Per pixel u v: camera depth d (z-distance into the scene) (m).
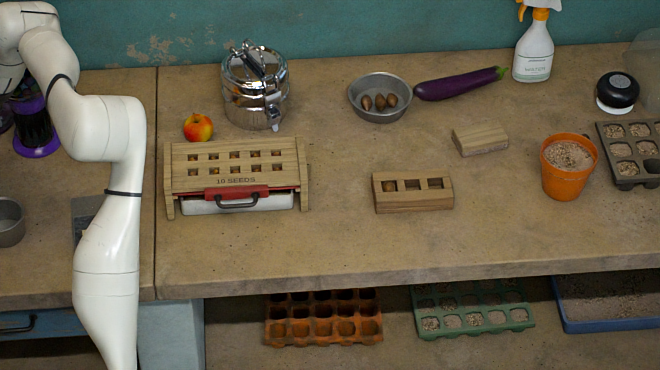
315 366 2.753
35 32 1.770
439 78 2.532
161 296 2.209
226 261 2.224
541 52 2.524
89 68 2.603
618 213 2.319
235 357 2.769
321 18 2.564
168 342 2.392
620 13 2.631
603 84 2.499
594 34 2.668
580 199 2.344
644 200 2.344
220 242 2.257
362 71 2.605
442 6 2.571
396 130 2.476
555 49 2.664
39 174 2.377
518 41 2.539
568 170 2.283
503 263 2.233
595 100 2.547
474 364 2.762
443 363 2.763
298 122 2.490
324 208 2.321
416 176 2.333
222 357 2.768
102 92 2.549
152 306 2.306
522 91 2.565
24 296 2.172
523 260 2.235
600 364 2.765
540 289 2.919
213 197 2.235
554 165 2.293
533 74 2.564
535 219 2.306
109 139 1.603
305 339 2.745
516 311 2.812
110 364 1.640
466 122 2.495
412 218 2.305
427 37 2.629
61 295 2.180
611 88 2.487
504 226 2.292
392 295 2.901
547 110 2.524
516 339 2.813
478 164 2.409
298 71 2.603
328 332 2.801
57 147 2.425
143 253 2.236
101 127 1.593
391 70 2.609
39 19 1.829
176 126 2.478
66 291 2.174
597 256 2.245
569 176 2.265
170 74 2.592
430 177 2.332
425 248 2.252
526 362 2.767
